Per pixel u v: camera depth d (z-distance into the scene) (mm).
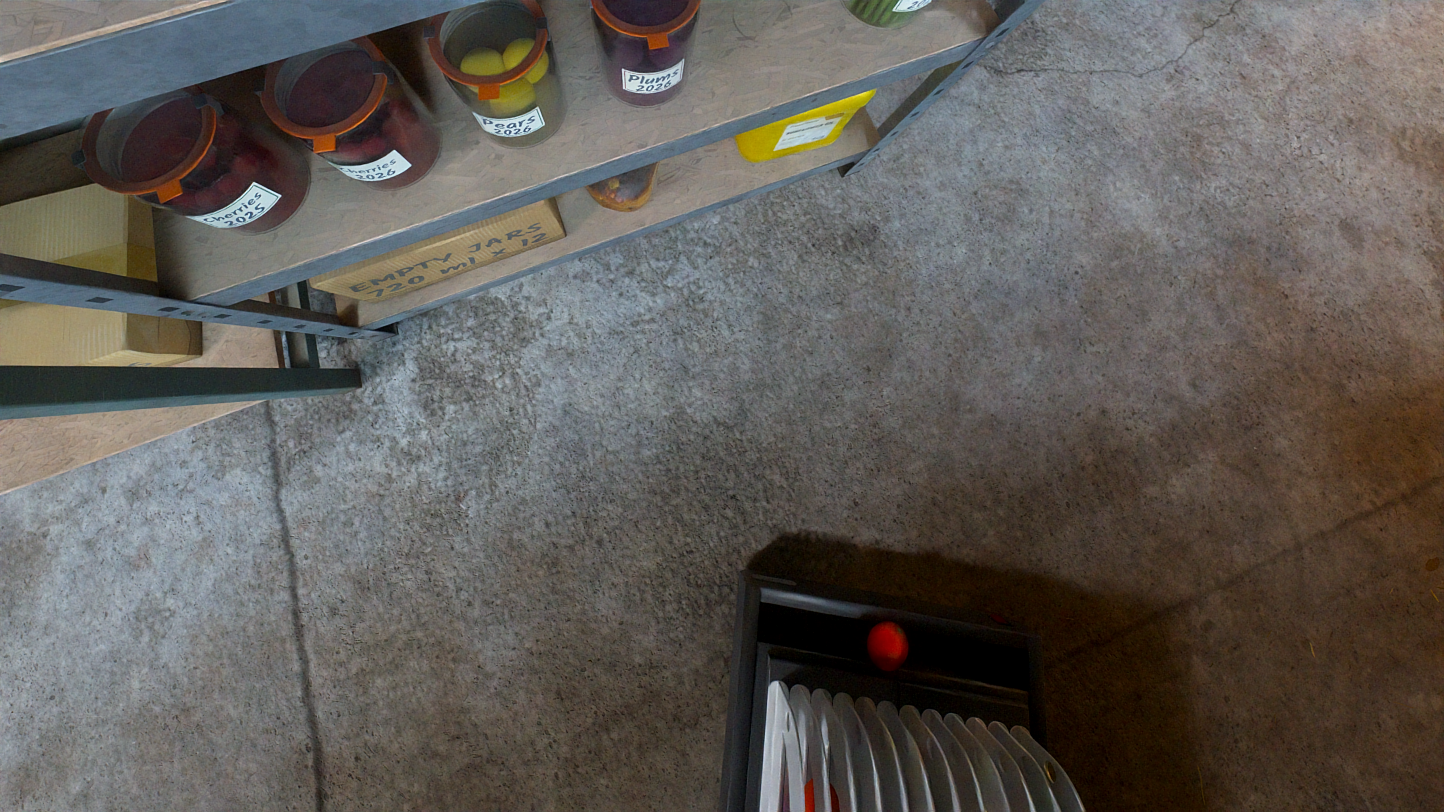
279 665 881
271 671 878
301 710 863
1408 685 890
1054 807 670
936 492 968
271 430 987
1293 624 914
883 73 666
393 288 871
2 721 855
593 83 650
